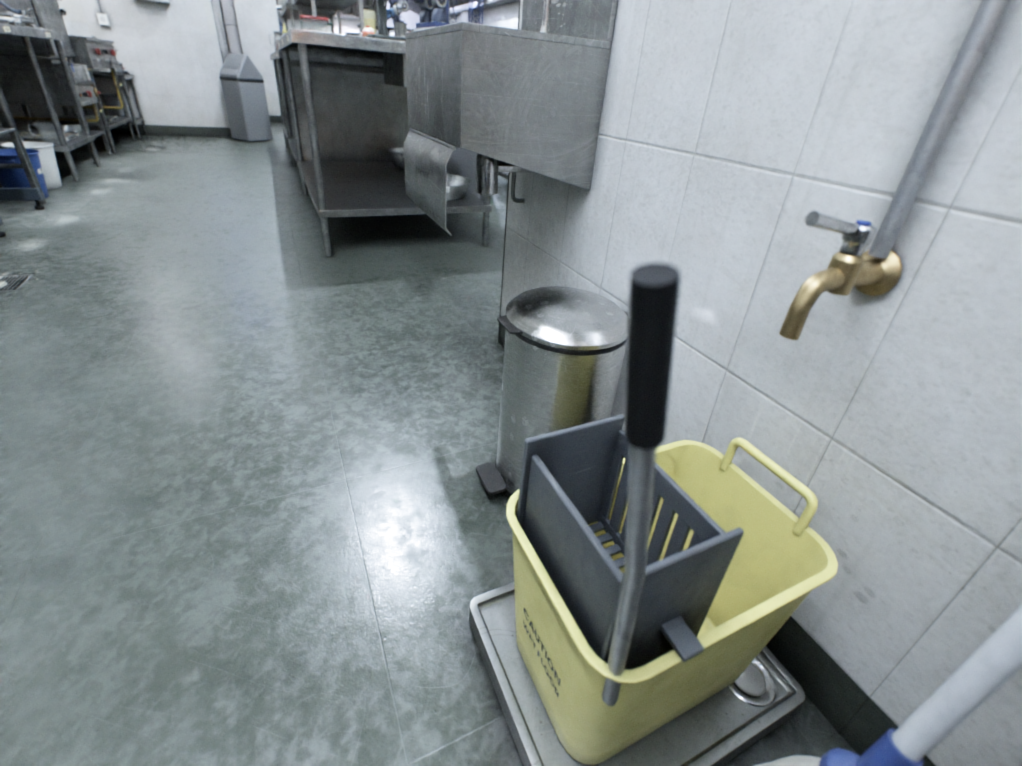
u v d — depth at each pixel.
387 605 0.864
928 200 0.537
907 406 0.587
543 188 1.307
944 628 0.587
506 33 0.875
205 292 1.966
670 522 0.593
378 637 0.814
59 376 1.392
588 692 0.534
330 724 0.701
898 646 0.639
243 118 5.625
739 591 0.771
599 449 0.661
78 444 1.159
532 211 1.384
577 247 1.198
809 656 0.767
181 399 1.340
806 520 0.655
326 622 0.830
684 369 0.923
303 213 3.138
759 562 0.732
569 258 1.240
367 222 3.062
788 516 0.682
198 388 1.391
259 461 1.154
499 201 3.896
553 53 0.928
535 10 1.183
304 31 1.953
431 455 1.216
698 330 0.876
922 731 0.418
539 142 1.001
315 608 0.850
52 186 3.200
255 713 0.706
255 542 0.958
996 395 0.509
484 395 1.466
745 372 0.796
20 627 0.786
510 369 0.967
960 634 0.572
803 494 0.652
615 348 0.892
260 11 7.211
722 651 0.592
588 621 0.526
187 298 1.905
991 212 0.491
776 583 0.709
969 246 0.510
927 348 0.559
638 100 0.926
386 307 1.968
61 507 0.997
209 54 5.587
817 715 0.759
